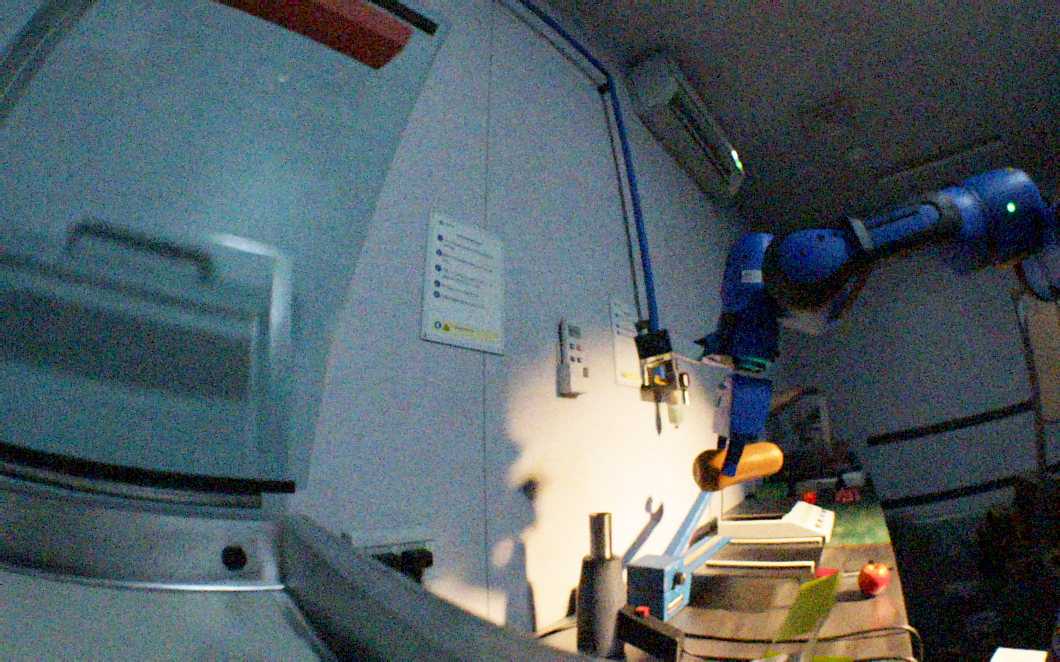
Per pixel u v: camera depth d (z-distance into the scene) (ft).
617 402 3.052
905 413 8.545
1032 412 5.174
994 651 1.570
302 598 0.798
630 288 3.624
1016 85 3.056
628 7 4.516
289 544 0.915
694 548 2.711
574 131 3.615
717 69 5.439
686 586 2.076
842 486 4.783
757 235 1.550
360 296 1.746
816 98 5.581
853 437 9.680
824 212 9.301
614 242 3.608
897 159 6.577
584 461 2.615
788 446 8.540
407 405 1.799
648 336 1.661
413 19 0.885
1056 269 0.583
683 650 1.427
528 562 2.073
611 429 2.919
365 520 1.513
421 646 0.412
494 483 2.047
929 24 3.136
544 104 3.343
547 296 2.713
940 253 0.908
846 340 10.411
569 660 0.349
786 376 9.847
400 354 1.834
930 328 8.295
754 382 1.300
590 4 4.519
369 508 1.541
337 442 1.520
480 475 1.997
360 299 1.743
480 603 1.783
